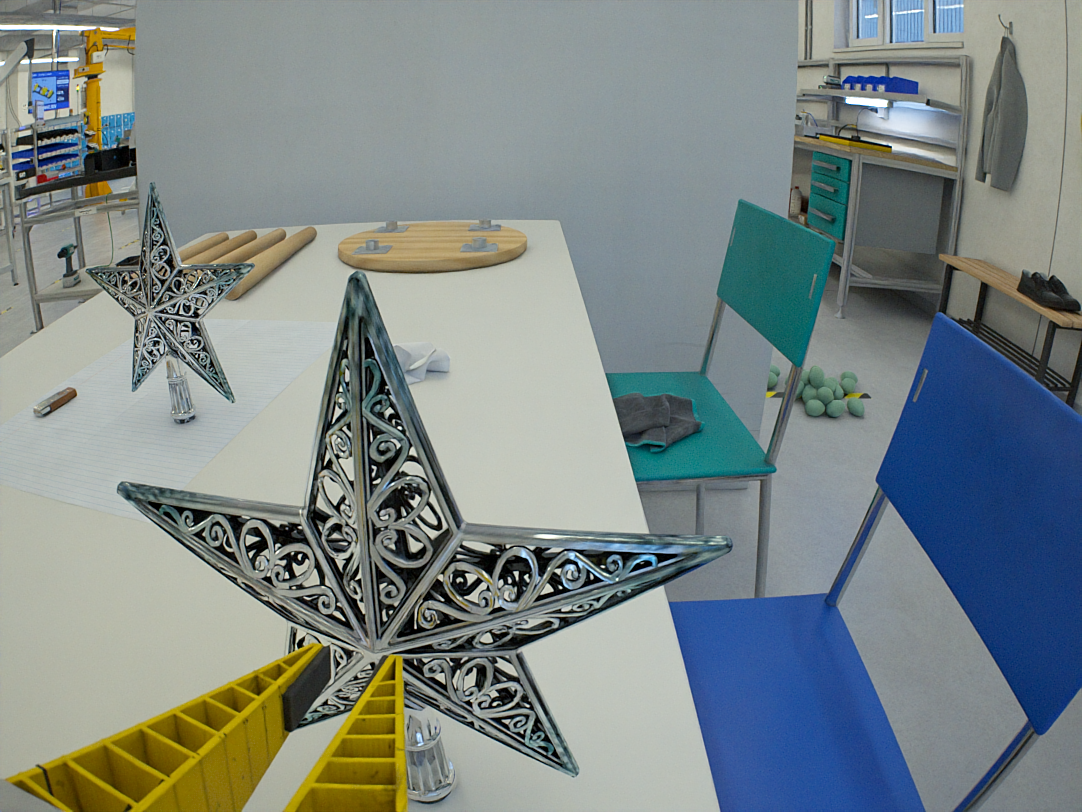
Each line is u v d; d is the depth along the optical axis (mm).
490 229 1184
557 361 682
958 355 555
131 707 260
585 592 184
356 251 1023
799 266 991
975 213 2972
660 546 184
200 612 332
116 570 354
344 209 1480
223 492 446
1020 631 399
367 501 174
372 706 124
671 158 1461
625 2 1307
